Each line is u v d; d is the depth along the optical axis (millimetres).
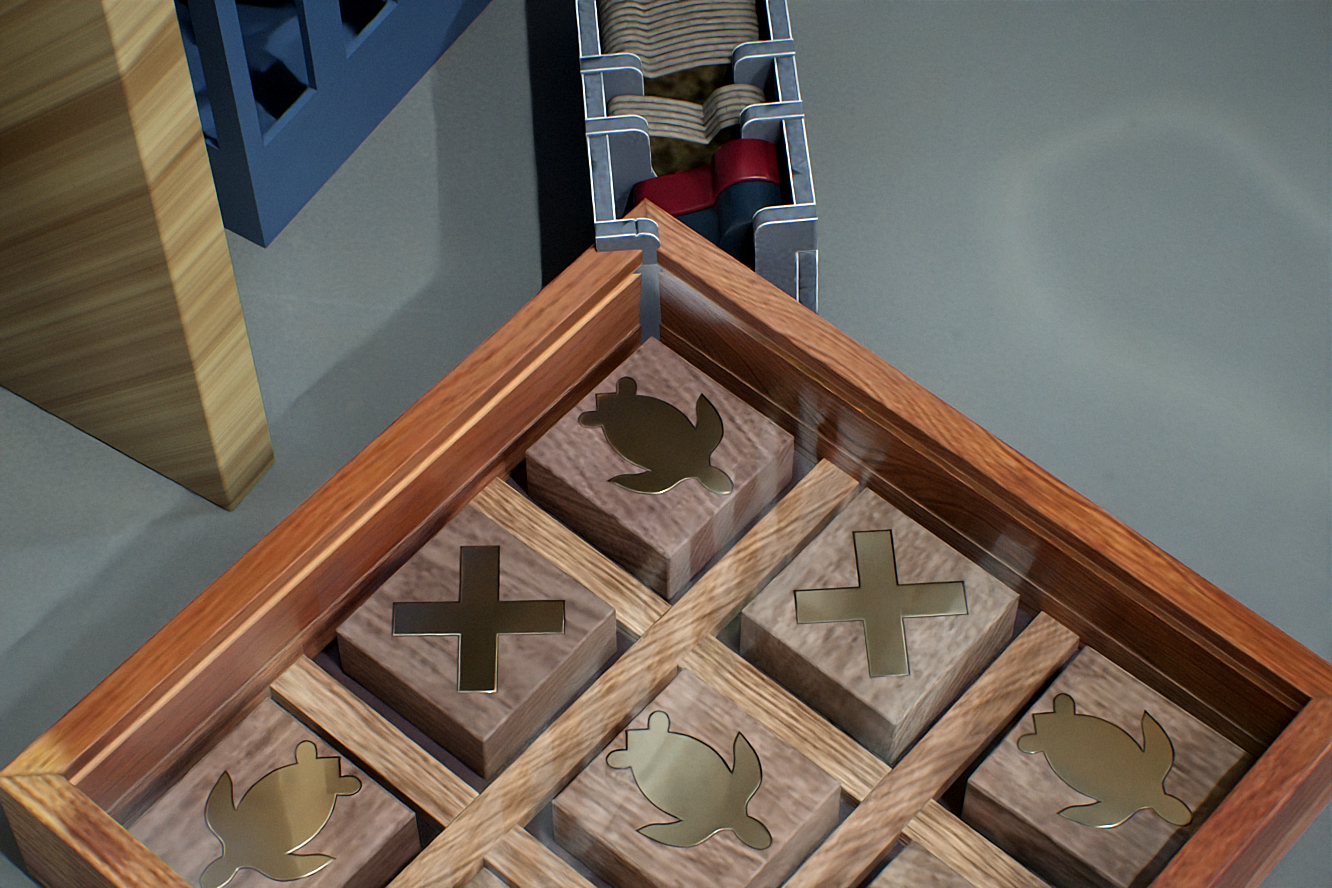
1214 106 767
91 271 647
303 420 717
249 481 702
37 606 689
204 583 691
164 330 648
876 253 742
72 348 683
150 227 616
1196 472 704
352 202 755
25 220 647
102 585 691
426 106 772
